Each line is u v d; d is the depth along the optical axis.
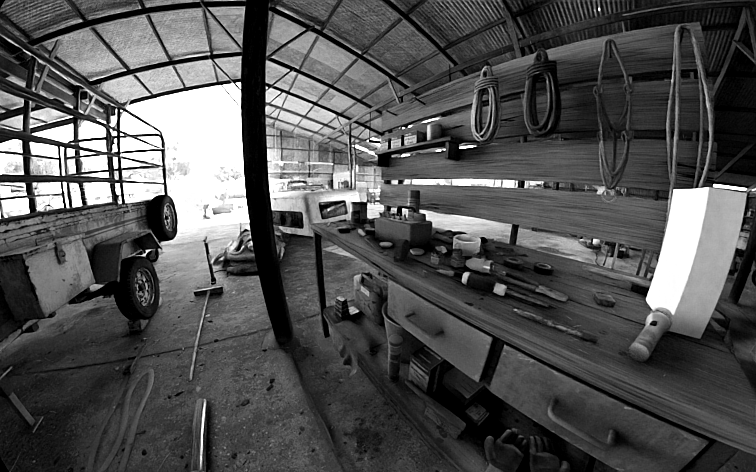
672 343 0.183
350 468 0.591
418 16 3.193
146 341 1.016
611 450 0.155
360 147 13.124
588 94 0.467
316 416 0.816
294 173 12.708
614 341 0.229
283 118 10.056
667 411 0.112
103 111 3.373
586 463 0.349
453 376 0.809
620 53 0.352
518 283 0.444
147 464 0.380
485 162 0.833
